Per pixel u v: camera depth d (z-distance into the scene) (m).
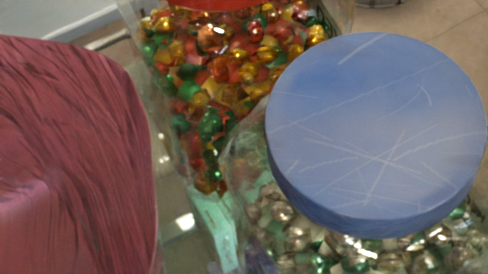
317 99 0.444
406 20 1.936
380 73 0.454
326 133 0.431
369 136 0.430
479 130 0.431
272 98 0.444
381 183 0.414
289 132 0.432
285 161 0.421
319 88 0.448
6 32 1.626
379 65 0.457
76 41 1.900
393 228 0.410
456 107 0.441
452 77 0.452
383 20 1.936
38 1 1.674
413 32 1.916
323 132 0.432
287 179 0.415
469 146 0.426
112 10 1.676
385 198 0.409
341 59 0.459
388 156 0.423
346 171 0.418
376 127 0.433
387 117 0.437
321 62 0.458
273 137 0.429
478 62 1.864
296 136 0.430
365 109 0.440
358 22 1.933
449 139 0.429
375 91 0.447
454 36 1.908
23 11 1.659
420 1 1.971
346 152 0.425
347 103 0.442
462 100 0.443
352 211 0.404
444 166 0.419
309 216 0.423
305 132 0.432
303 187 0.412
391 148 0.426
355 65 0.457
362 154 0.424
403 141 0.428
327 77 0.452
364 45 0.465
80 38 1.905
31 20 1.645
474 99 0.443
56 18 1.648
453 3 1.967
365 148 0.426
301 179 0.415
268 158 0.441
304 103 0.442
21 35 1.622
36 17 1.649
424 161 0.421
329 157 0.423
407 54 0.461
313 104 0.442
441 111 0.439
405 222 0.406
